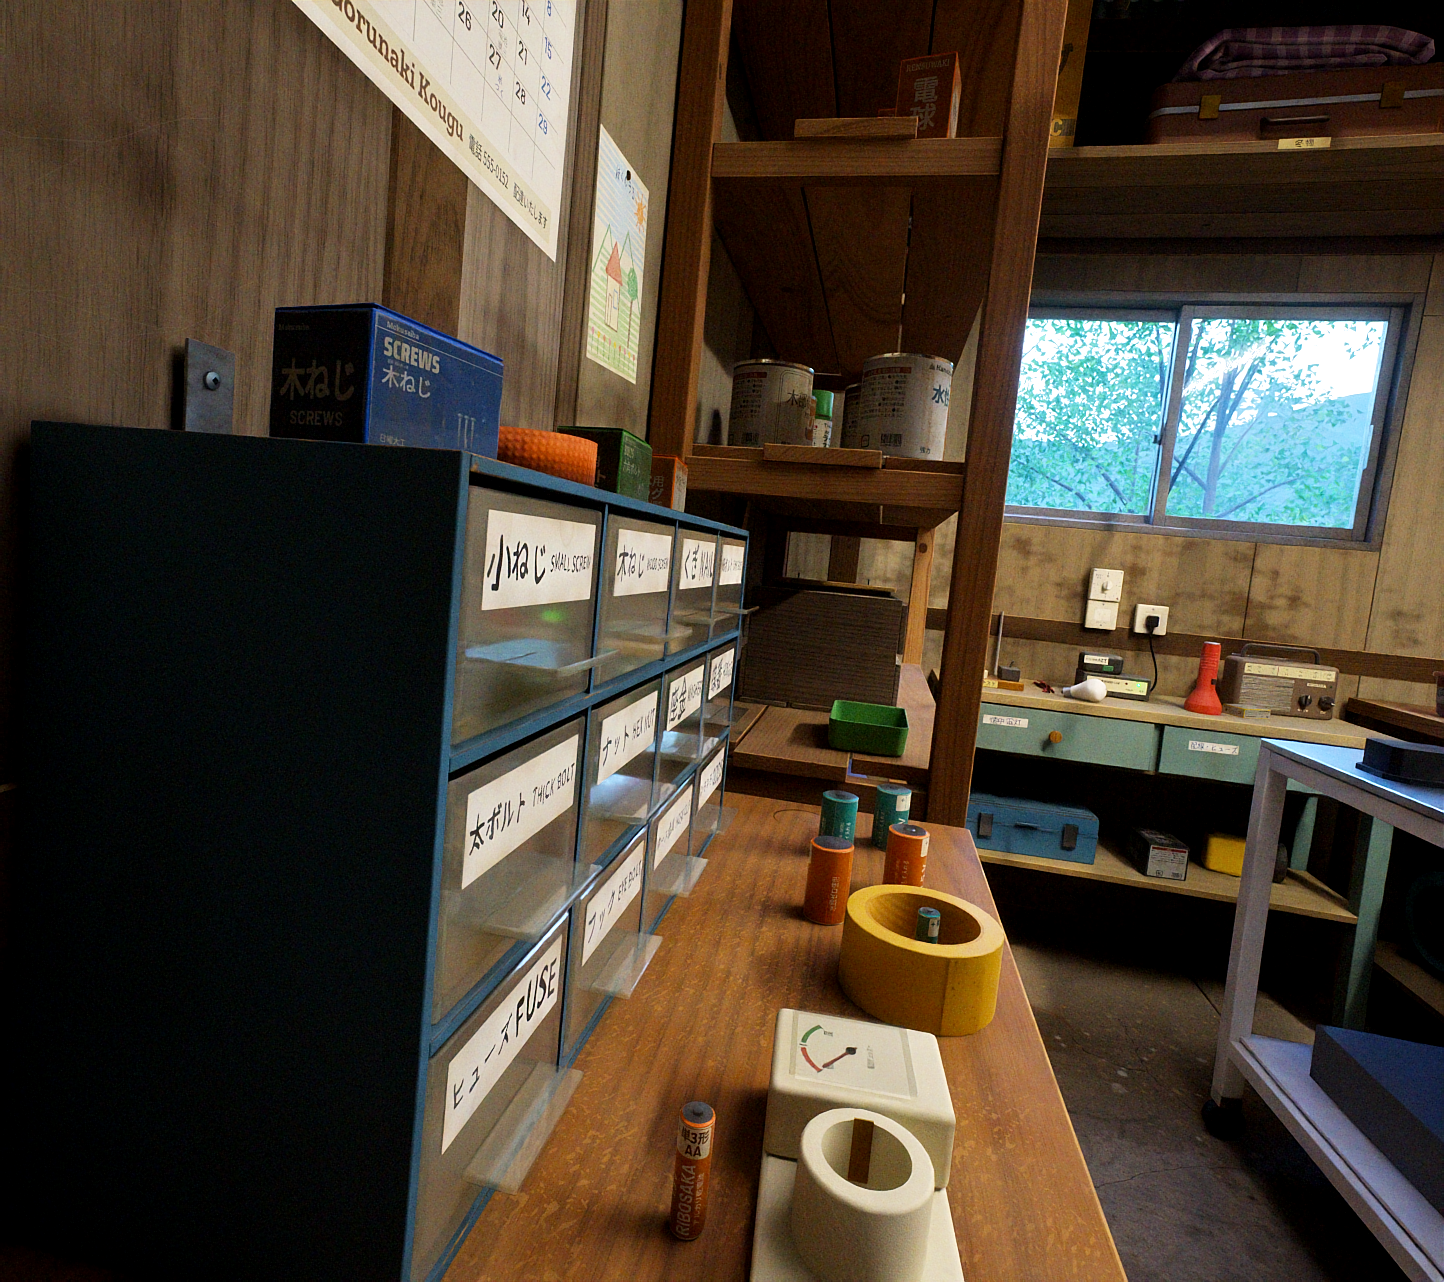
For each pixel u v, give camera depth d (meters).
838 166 0.884
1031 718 2.011
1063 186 1.971
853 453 0.890
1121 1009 1.997
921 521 1.756
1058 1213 0.343
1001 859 2.057
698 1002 0.475
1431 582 2.134
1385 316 2.148
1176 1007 2.034
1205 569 2.247
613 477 0.502
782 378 1.035
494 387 0.328
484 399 0.323
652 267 0.900
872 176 0.879
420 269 0.476
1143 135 1.904
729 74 1.157
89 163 0.287
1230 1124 1.557
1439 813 1.093
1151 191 1.959
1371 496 2.178
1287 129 1.783
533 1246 0.304
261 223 0.362
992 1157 0.371
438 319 0.500
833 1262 0.285
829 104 1.289
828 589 1.577
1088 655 2.154
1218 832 2.146
